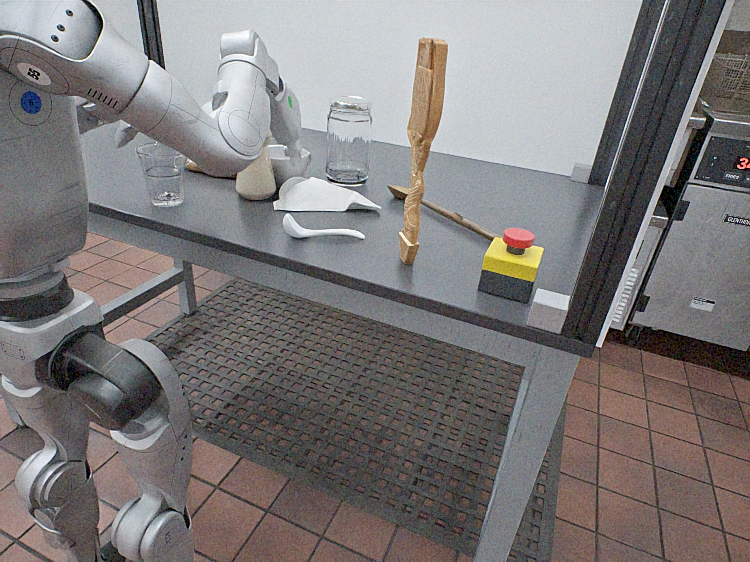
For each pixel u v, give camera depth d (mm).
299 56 1330
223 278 2228
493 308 616
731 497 1379
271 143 1238
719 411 1693
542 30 1074
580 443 1514
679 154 1569
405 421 1532
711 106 1677
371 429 1492
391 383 1682
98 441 1381
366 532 1203
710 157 1537
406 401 1618
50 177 514
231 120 536
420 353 1851
